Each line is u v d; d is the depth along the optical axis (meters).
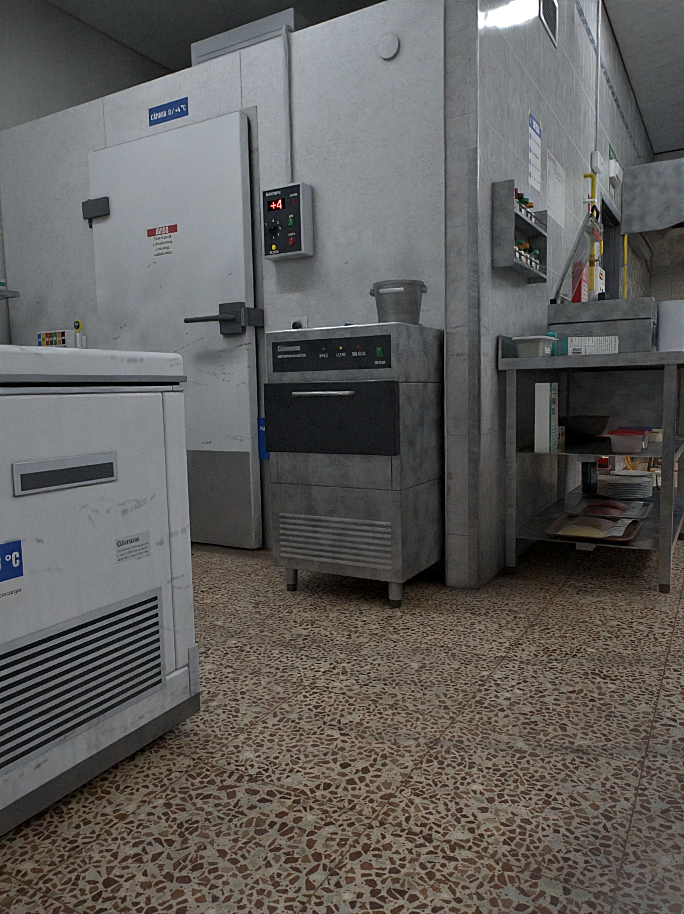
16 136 3.862
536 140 3.051
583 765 1.356
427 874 1.063
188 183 3.173
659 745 1.425
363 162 2.806
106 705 1.299
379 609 2.334
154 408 1.386
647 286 7.230
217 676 1.816
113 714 1.315
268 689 1.730
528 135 2.936
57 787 1.210
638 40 4.876
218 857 1.113
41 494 1.163
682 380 3.171
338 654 1.947
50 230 3.801
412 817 1.204
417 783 1.307
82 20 4.453
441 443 2.557
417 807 1.232
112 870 1.088
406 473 2.286
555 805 1.230
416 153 2.688
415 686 1.729
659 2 4.397
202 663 1.905
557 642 2.002
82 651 1.246
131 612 1.346
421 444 2.390
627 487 3.421
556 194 3.426
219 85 3.127
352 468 2.338
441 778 1.321
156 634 1.408
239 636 2.108
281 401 2.421
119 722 1.333
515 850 1.114
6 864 1.109
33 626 1.159
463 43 2.355
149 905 1.013
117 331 3.506
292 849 1.128
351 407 2.281
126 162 3.354
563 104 3.497
